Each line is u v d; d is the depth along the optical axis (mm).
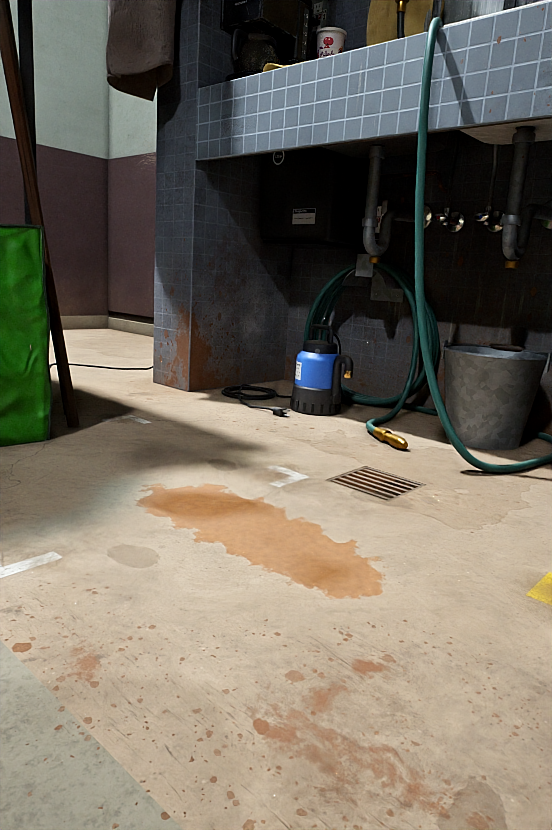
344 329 1975
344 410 1737
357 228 1827
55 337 1329
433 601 710
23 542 791
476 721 517
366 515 960
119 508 924
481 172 1602
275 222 1858
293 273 2092
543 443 1502
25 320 1173
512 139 1270
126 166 3269
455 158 1588
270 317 2065
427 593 728
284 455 1257
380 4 1697
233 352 1965
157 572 736
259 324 2031
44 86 3047
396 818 417
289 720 503
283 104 1454
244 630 627
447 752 480
